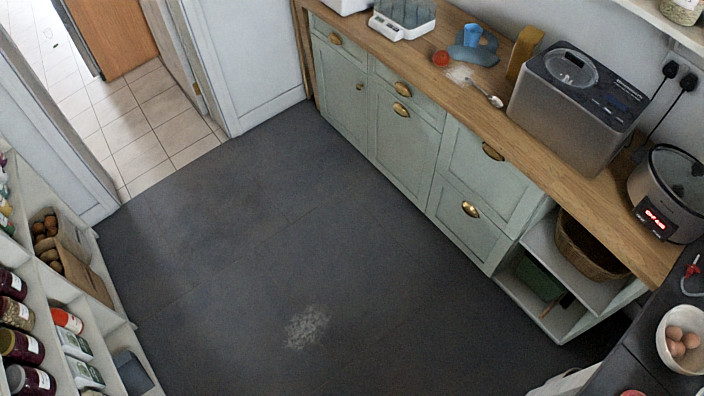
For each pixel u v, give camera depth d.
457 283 1.971
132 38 2.838
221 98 2.264
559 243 1.483
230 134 2.520
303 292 1.977
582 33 1.294
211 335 1.867
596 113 1.041
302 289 1.985
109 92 2.890
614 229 1.092
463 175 1.610
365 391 1.712
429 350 1.801
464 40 1.515
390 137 1.936
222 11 1.891
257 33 2.123
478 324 1.853
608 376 0.869
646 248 1.051
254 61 2.247
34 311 1.068
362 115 2.028
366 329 1.867
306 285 1.996
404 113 1.672
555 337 1.679
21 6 4.084
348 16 1.698
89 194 2.082
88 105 2.828
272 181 2.346
